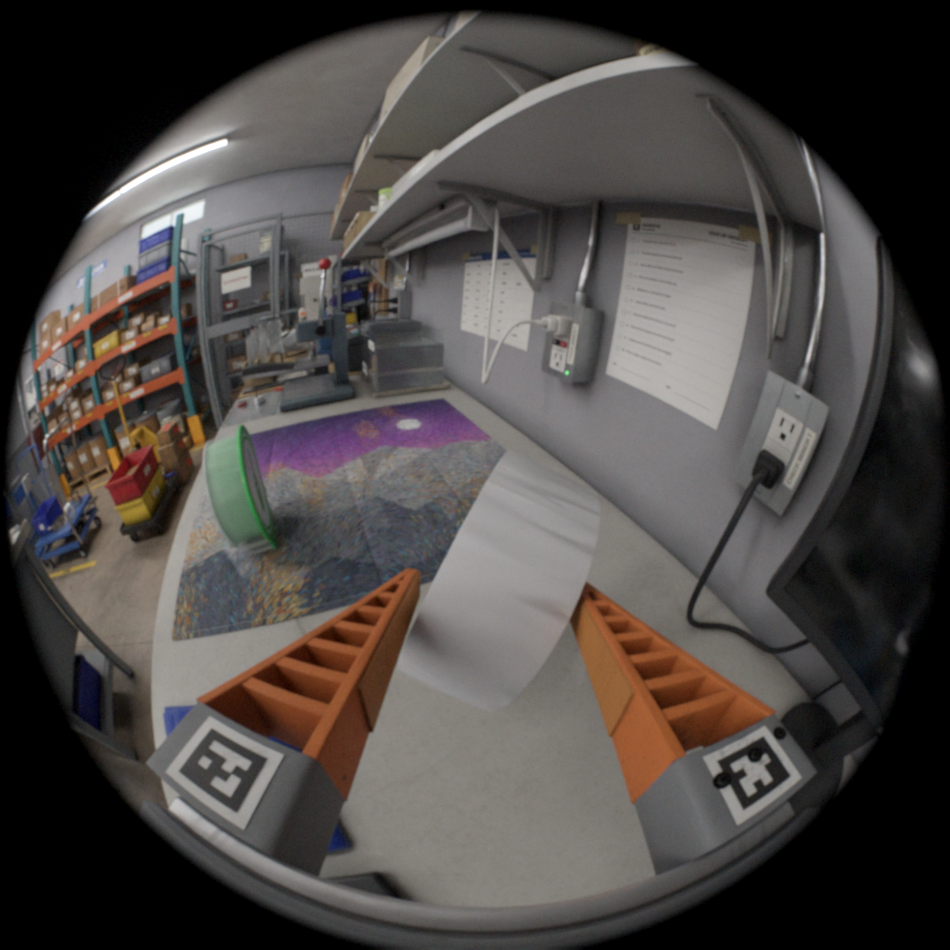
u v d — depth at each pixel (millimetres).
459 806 134
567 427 535
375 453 507
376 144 487
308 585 283
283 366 797
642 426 395
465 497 428
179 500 1586
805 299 138
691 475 340
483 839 110
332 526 359
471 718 198
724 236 188
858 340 95
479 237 599
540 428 603
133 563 1039
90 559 867
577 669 236
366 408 669
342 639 73
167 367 1745
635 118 81
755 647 226
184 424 2123
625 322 367
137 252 1123
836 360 130
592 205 311
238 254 1934
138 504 1109
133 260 1146
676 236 243
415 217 506
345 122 1117
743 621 279
